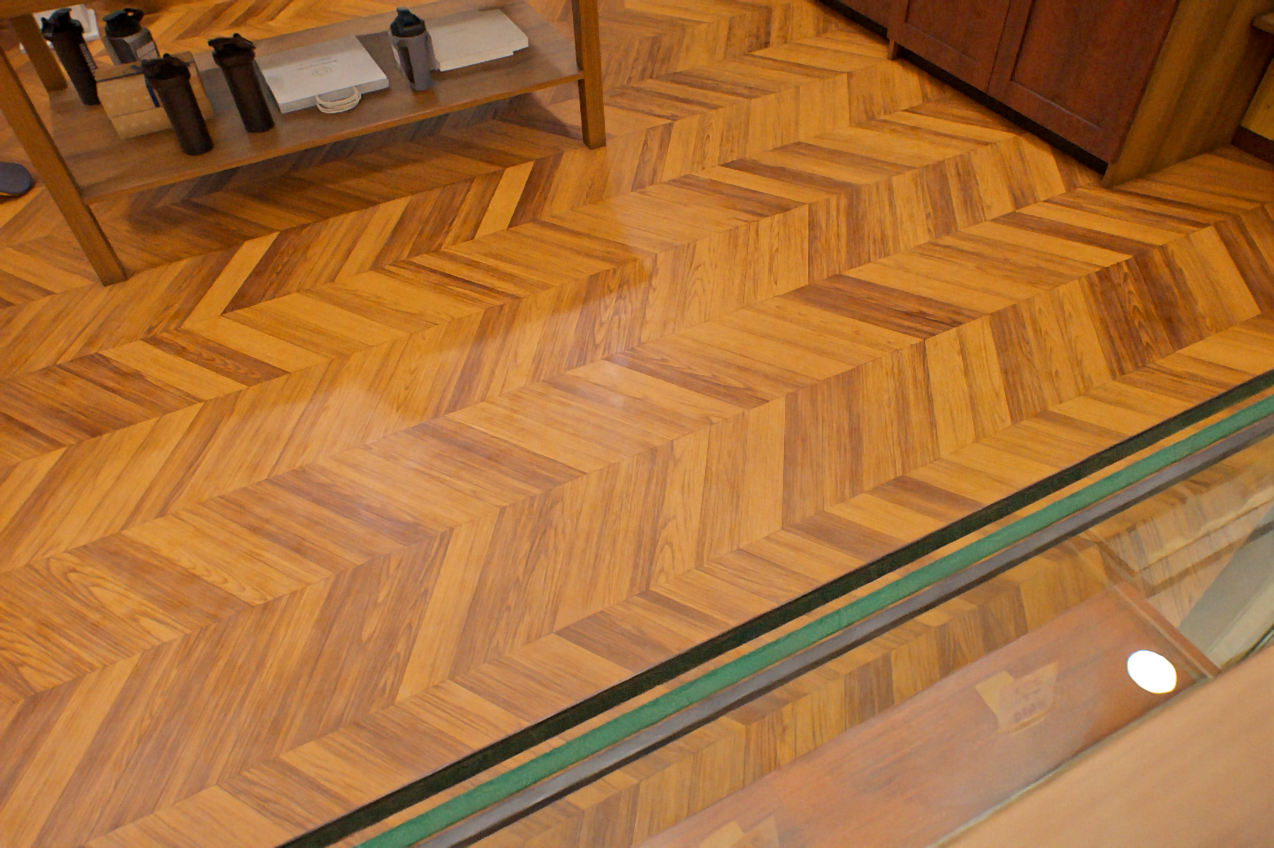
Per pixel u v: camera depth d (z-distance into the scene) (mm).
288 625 1554
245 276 2275
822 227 2342
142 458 1843
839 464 1769
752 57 3065
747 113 2788
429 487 1763
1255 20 2221
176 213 2493
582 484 1755
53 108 2439
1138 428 1810
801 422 1853
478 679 1470
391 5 3495
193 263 2322
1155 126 2339
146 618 1573
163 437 1883
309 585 1610
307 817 1323
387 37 2697
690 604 1557
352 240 2372
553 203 2465
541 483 1760
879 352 1995
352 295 2205
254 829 1314
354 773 1367
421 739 1401
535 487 1754
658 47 3146
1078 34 2323
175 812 1335
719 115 2785
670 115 2796
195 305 2197
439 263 2286
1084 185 2441
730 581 1587
